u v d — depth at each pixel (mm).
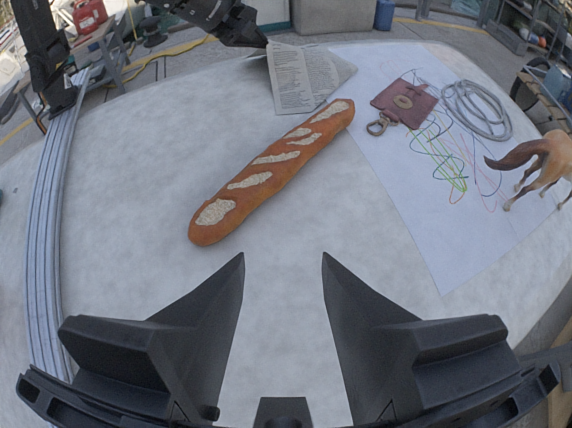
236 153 316
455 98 370
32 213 264
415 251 249
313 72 358
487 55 1710
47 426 144
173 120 352
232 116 348
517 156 209
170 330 55
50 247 241
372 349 67
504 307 209
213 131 336
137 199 290
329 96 363
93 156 331
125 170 313
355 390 77
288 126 334
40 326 193
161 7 233
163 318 72
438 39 1741
